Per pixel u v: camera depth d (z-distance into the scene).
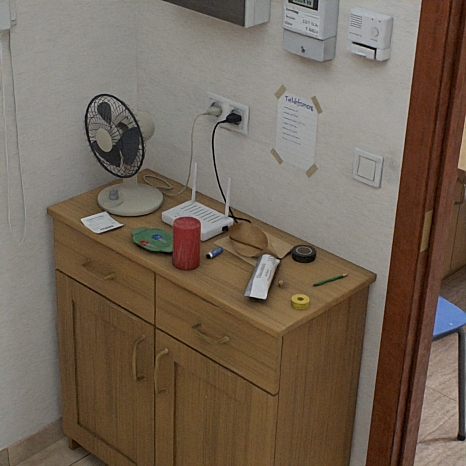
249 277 2.641
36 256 3.034
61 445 3.360
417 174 2.483
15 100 2.766
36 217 2.981
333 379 2.727
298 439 2.703
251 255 2.719
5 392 3.135
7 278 2.982
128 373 2.956
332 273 2.673
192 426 2.828
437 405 3.608
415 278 2.602
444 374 3.765
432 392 3.671
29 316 3.097
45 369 3.226
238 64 2.778
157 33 2.954
